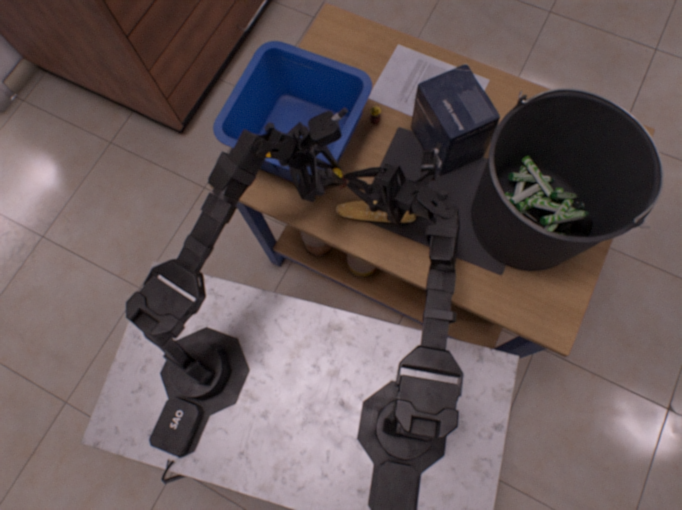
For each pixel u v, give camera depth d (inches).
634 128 35.66
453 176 46.26
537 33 82.78
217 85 82.23
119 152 79.14
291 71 46.20
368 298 64.27
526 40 82.45
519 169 45.63
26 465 65.60
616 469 62.66
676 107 77.61
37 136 80.62
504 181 45.54
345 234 45.02
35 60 79.28
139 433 46.99
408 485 42.79
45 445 66.25
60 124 81.14
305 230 45.32
